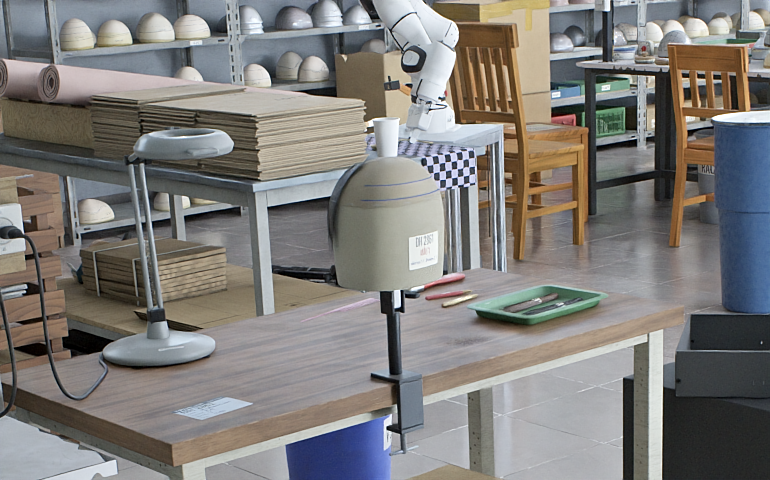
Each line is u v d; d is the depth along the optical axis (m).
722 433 3.241
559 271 6.986
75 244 7.981
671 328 5.971
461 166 5.126
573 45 10.312
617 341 2.964
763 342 3.499
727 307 6.182
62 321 3.939
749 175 5.923
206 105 4.926
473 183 5.176
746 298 6.093
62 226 7.888
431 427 4.928
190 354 2.790
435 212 2.547
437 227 2.558
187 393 2.618
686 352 3.220
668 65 7.694
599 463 4.548
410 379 2.631
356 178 2.514
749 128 5.867
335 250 2.557
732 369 3.209
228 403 2.552
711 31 10.865
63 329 3.946
